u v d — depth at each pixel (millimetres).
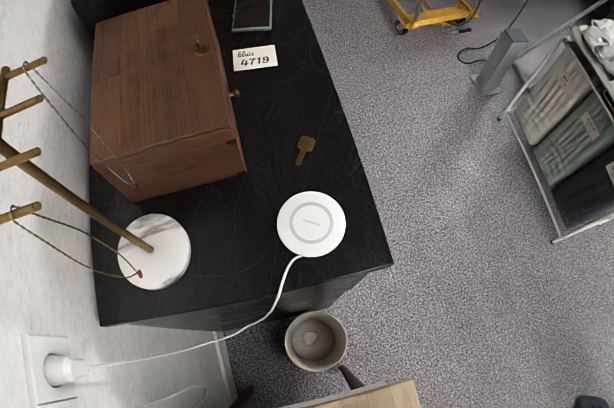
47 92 476
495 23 1920
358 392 674
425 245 1453
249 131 581
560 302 1353
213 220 530
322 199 532
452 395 1238
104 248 513
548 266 1411
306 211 525
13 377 280
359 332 1335
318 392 1255
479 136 1634
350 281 645
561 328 1312
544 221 1484
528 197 1526
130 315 479
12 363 286
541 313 1340
